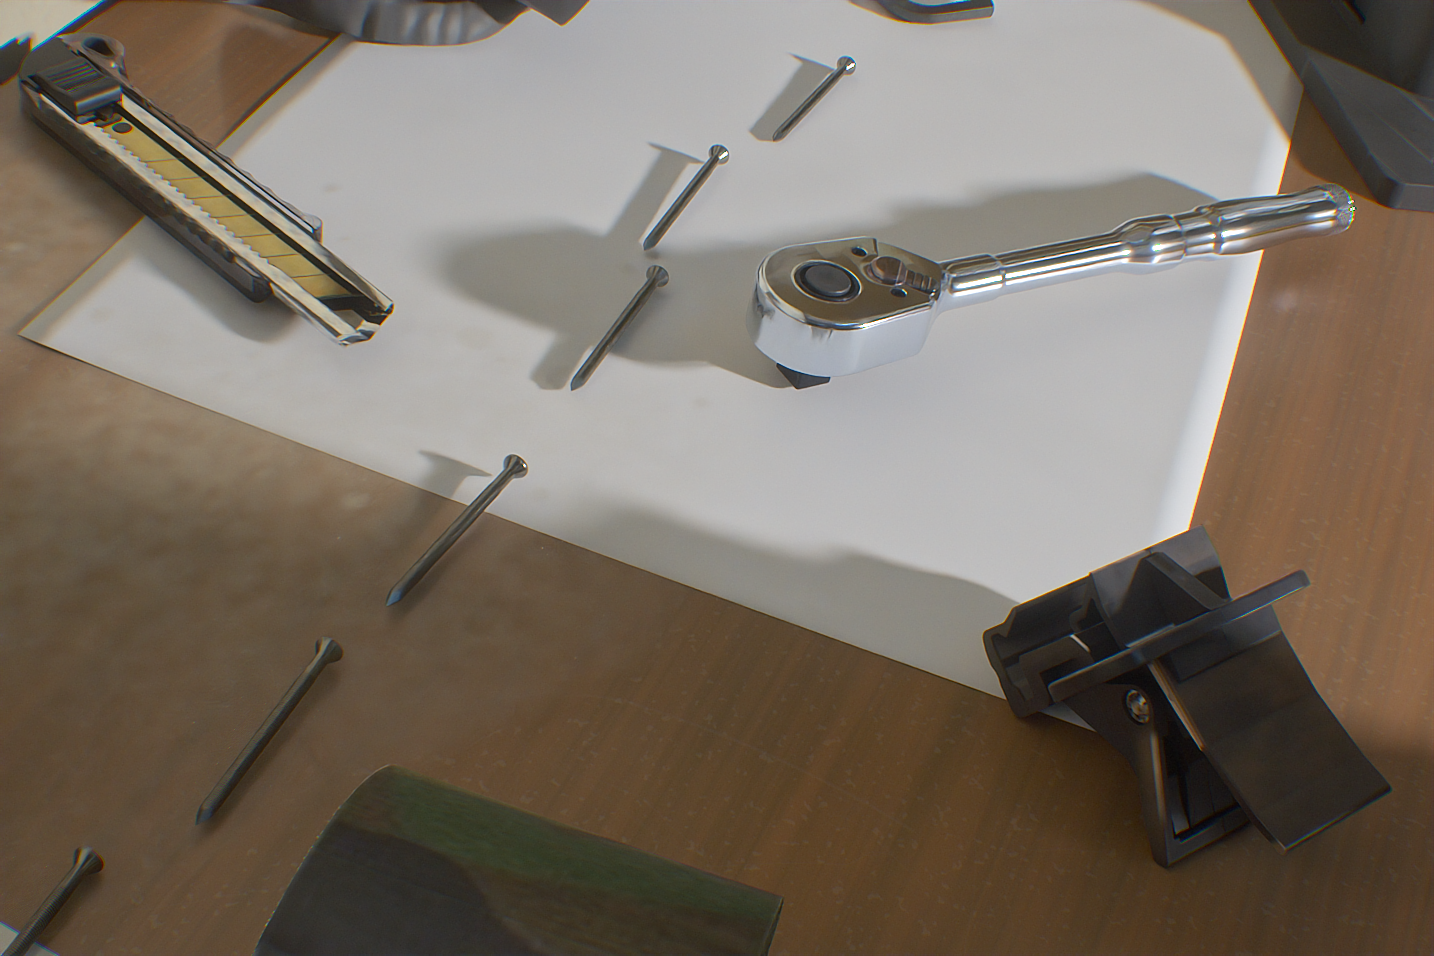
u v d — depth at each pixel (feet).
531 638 1.400
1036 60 2.098
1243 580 1.554
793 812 1.322
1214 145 2.030
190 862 1.218
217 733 1.295
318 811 1.263
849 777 1.351
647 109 1.912
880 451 1.600
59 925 1.167
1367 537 1.615
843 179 1.874
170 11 1.924
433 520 1.469
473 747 1.321
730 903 0.868
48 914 1.156
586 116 1.887
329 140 1.797
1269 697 1.303
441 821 0.864
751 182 1.847
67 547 1.393
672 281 1.720
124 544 1.404
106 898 1.188
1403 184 1.981
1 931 1.154
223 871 1.217
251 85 1.848
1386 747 1.444
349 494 1.476
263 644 1.357
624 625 1.423
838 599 1.472
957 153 1.938
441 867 0.832
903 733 1.387
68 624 1.341
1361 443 1.706
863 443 1.604
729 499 1.533
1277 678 1.312
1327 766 1.286
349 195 1.742
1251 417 1.708
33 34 1.847
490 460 1.524
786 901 1.268
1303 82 2.156
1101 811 1.361
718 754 1.349
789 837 1.307
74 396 1.506
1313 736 1.297
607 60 1.967
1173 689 1.279
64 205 1.676
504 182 1.789
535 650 1.393
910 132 1.953
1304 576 1.343
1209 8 2.255
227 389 1.537
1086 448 1.641
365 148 1.796
